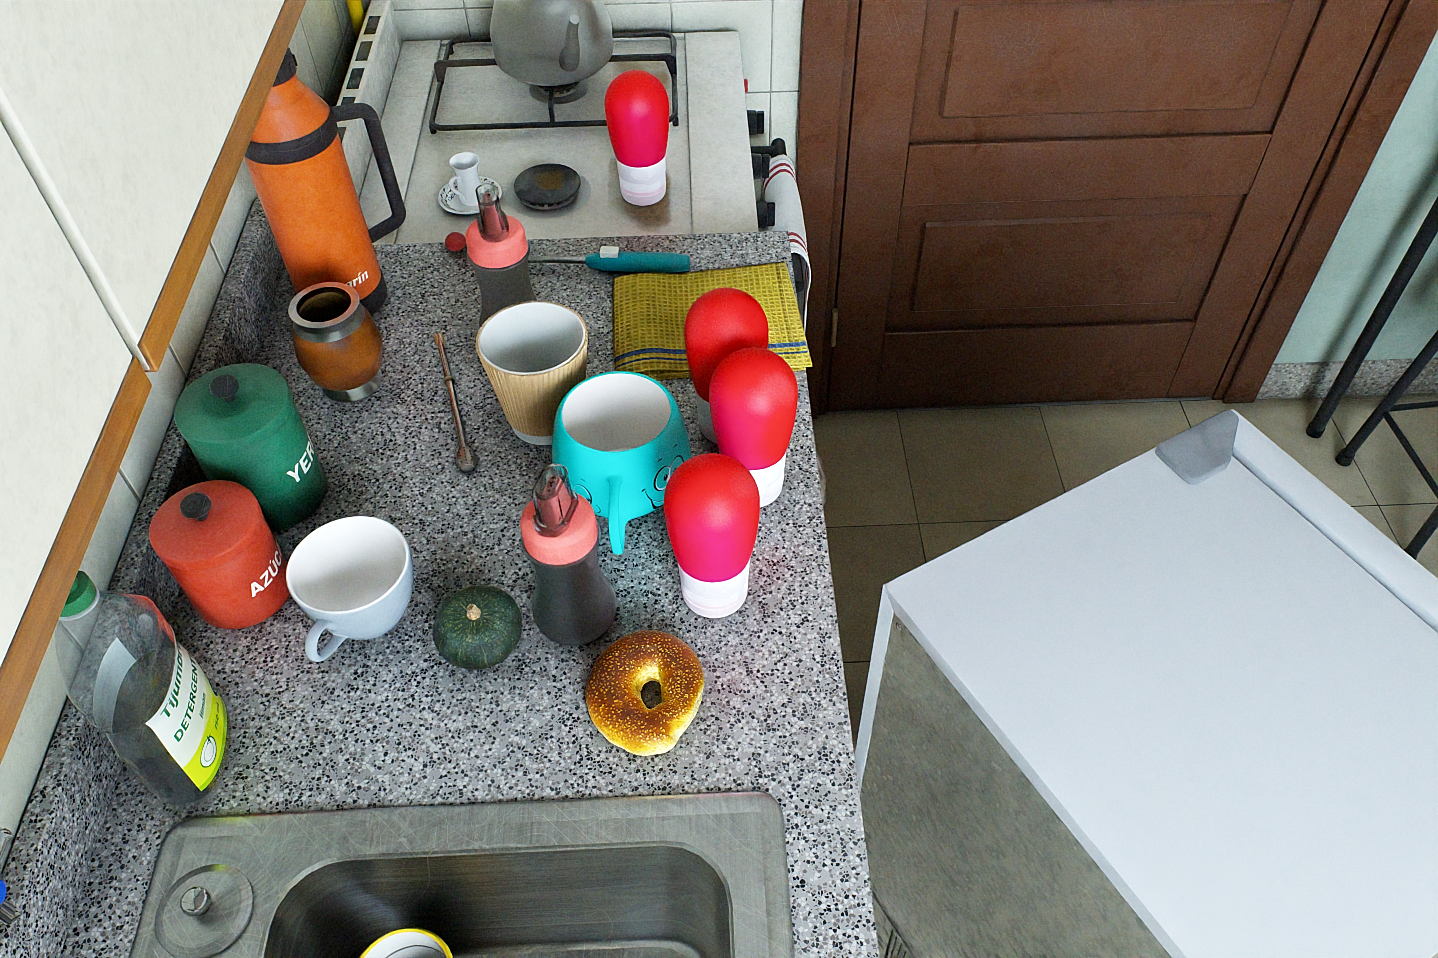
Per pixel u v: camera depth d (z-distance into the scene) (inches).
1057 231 80.67
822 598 39.20
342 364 43.45
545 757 35.41
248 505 36.81
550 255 51.38
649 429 42.02
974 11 67.88
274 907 32.45
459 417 44.51
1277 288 84.68
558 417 39.05
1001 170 76.33
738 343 39.30
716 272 50.27
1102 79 71.69
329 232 44.90
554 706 36.57
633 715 35.24
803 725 36.07
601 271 50.62
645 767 35.17
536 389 40.89
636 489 38.90
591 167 58.79
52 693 33.19
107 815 34.28
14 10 12.60
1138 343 89.19
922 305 85.40
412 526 41.36
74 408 13.49
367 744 35.74
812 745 35.62
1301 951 33.15
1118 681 38.98
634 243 51.89
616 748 35.60
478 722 36.21
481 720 36.26
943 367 90.23
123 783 34.95
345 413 45.07
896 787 48.83
